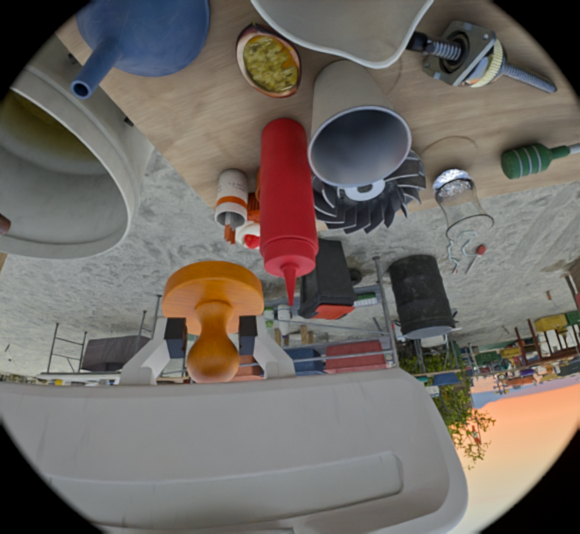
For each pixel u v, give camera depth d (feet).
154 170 4.376
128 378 0.399
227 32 0.738
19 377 34.815
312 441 0.347
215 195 1.351
